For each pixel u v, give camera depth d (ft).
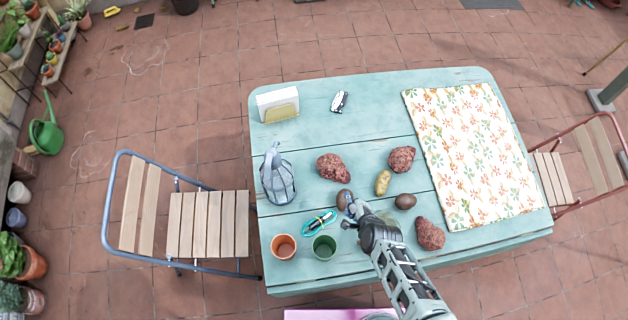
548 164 5.086
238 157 6.660
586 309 5.438
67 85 7.441
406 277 2.084
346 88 4.411
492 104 4.361
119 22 8.366
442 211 3.745
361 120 4.210
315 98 4.333
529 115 7.283
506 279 5.743
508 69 7.853
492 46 8.168
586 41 8.636
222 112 7.087
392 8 8.588
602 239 6.038
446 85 4.490
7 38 5.571
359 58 7.774
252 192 6.370
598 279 5.681
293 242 3.332
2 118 6.221
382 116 4.242
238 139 6.825
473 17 8.622
